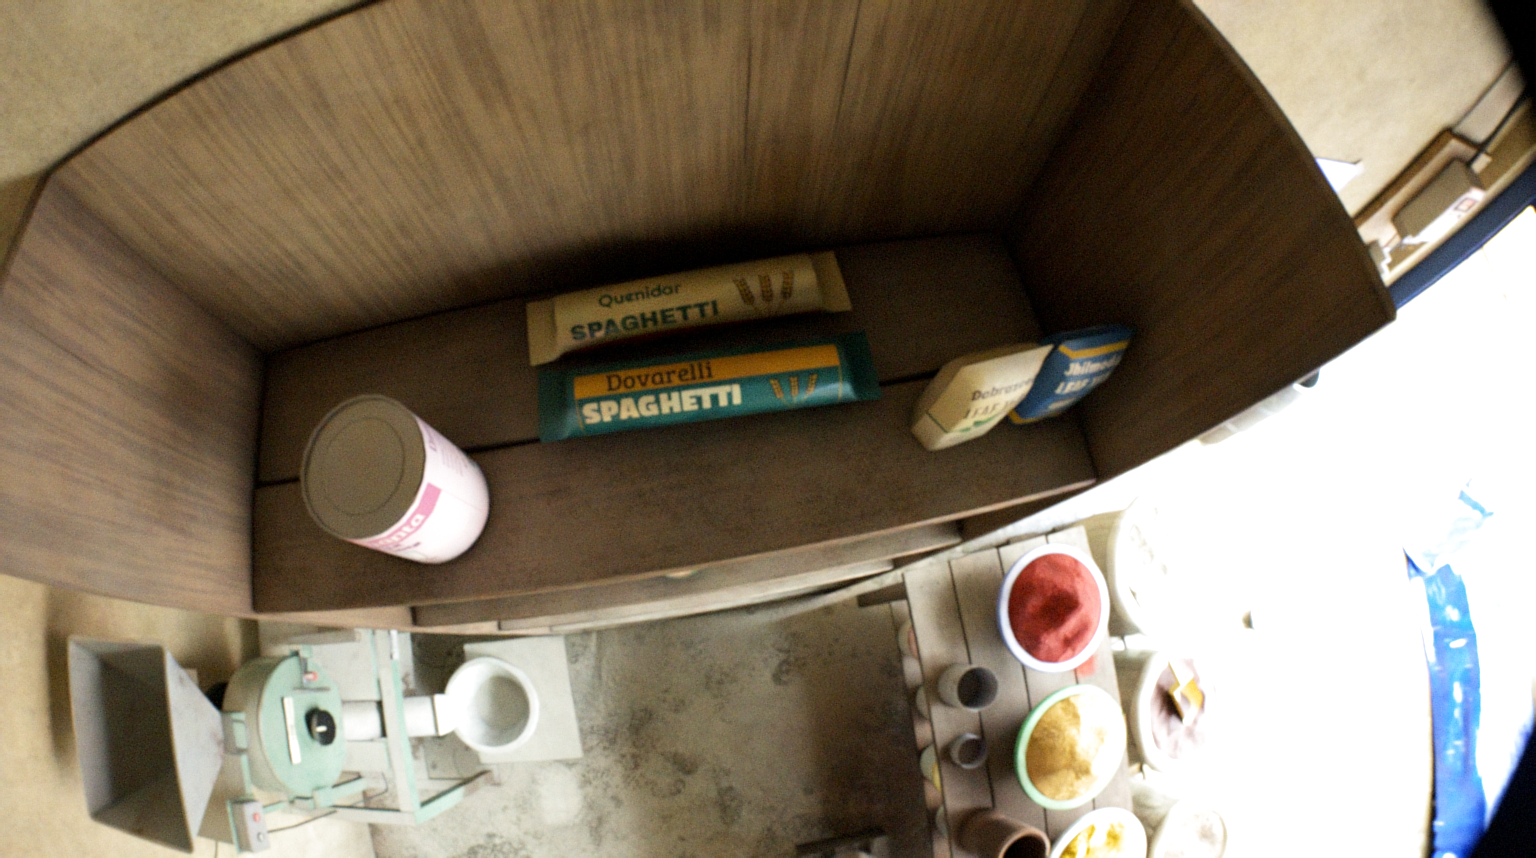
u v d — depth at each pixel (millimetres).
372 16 258
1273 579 1873
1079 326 476
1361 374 2207
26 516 221
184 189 318
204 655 1216
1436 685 1478
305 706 1113
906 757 1774
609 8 295
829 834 1693
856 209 515
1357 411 2134
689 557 467
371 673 1338
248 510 479
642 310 483
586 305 483
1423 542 1819
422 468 365
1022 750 1106
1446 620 1499
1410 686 1565
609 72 340
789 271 489
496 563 468
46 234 247
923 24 328
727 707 1859
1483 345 2253
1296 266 234
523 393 517
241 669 1065
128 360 340
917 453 490
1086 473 479
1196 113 280
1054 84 380
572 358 527
